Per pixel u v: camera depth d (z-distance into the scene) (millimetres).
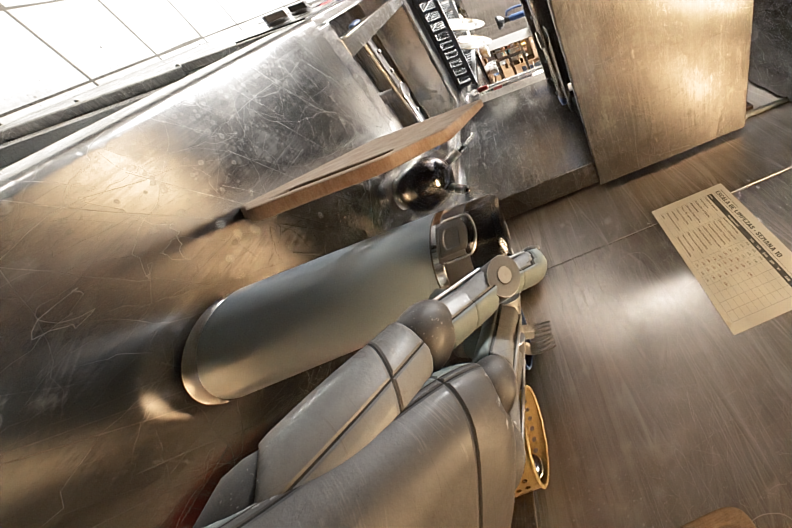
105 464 180
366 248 249
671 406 521
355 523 74
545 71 1437
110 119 253
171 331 228
